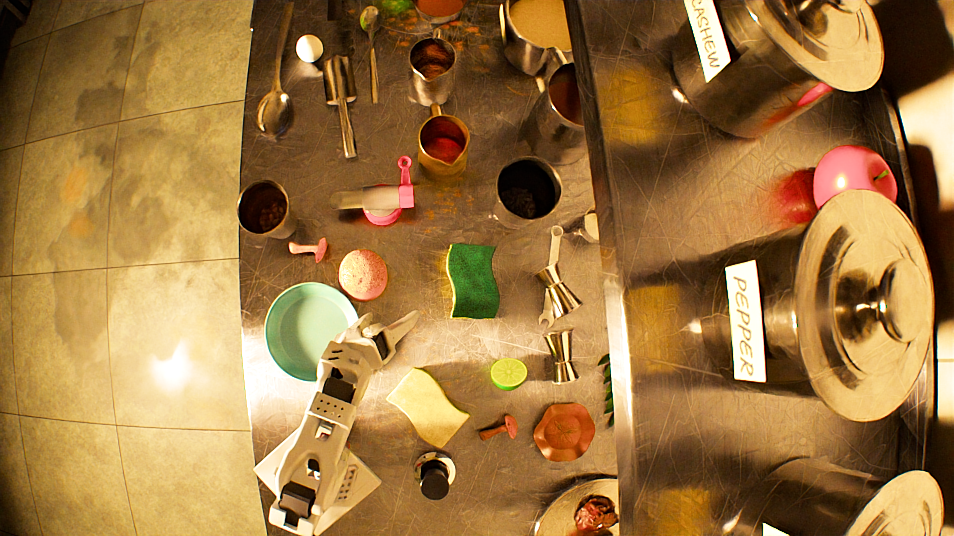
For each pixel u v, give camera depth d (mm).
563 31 799
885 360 190
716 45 253
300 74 814
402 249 791
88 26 1627
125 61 1626
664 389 284
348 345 627
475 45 853
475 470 754
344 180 796
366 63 828
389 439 747
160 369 1494
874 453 294
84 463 1395
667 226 298
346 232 785
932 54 257
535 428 762
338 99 793
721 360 273
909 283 174
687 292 294
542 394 781
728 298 259
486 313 762
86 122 1575
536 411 776
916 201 300
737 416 287
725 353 265
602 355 799
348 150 783
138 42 1643
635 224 296
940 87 257
